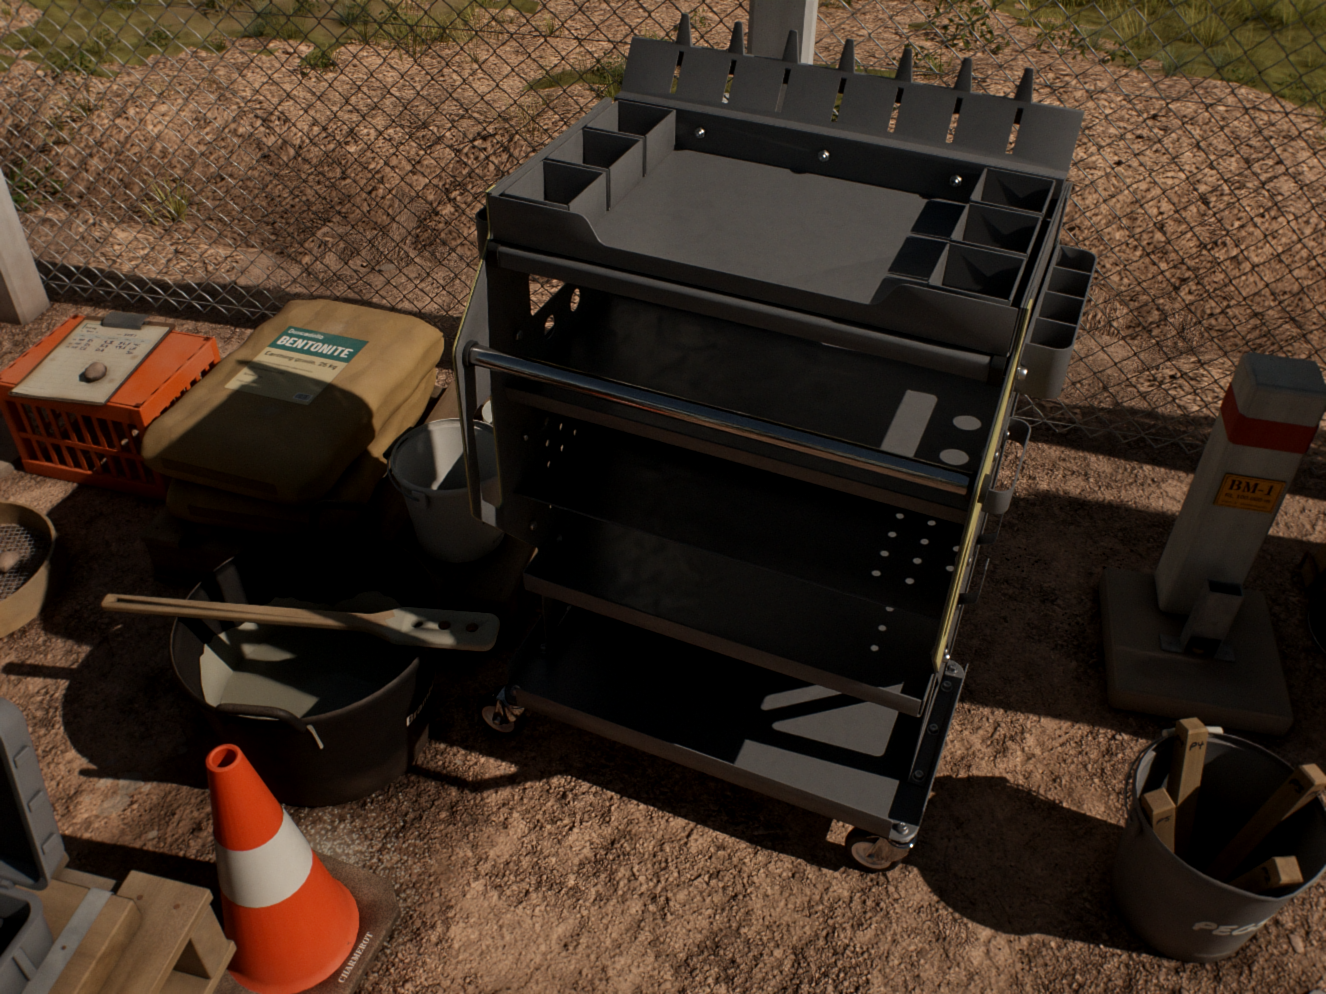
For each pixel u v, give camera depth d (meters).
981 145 1.500
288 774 1.825
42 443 2.667
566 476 1.798
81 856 1.836
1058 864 1.856
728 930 1.761
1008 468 2.650
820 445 1.306
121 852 1.844
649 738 1.845
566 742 2.033
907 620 1.780
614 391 1.381
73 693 2.095
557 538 1.881
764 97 1.588
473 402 1.503
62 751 1.994
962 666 2.183
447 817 1.909
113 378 2.429
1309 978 1.705
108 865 1.825
